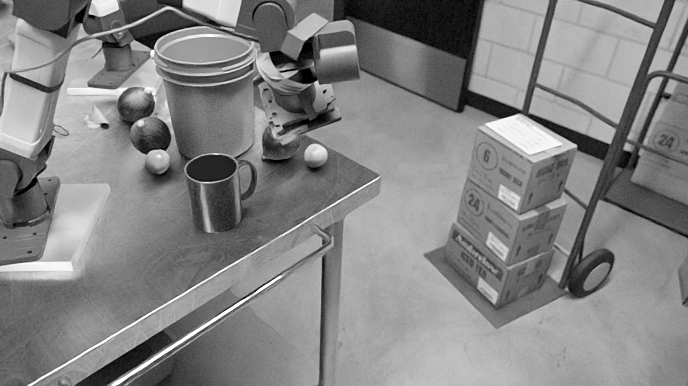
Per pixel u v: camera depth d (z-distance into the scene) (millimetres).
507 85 2939
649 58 1476
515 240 1743
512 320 1881
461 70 2951
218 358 1440
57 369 654
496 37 2871
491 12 2835
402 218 2324
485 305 1931
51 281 768
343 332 1829
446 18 2896
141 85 1236
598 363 1751
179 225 872
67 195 901
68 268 781
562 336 1836
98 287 761
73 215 859
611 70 2524
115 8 1189
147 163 964
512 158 1663
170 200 923
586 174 2624
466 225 1956
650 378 1710
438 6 2904
